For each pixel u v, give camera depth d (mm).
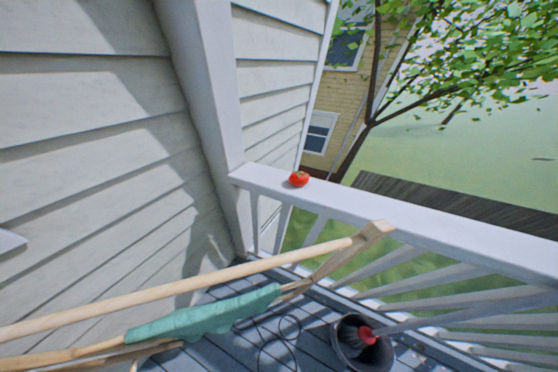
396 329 590
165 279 638
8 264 267
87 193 318
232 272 187
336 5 756
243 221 826
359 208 412
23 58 203
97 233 366
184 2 250
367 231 223
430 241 352
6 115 207
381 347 771
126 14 252
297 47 669
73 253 343
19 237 257
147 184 405
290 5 529
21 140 222
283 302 1021
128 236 424
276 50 569
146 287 577
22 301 305
